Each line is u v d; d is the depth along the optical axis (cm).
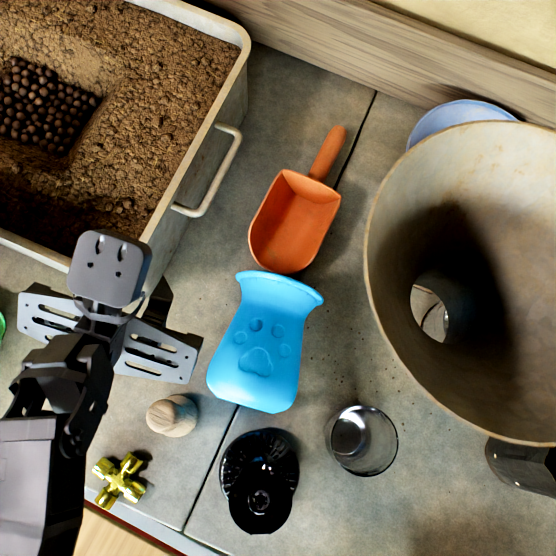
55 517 34.2
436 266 42.4
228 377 56.7
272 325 58.8
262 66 79.5
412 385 67.8
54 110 67.6
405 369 28.5
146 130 63.0
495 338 39.6
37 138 66.3
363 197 74.6
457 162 35.2
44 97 68.1
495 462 62.0
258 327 58.7
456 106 71.2
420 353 33.9
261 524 44.2
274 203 70.5
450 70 69.5
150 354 44.9
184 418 61.4
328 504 63.4
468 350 39.3
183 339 43.6
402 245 36.7
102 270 35.5
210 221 72.3
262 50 80.3
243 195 73.7
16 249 66.7
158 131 63.1
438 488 64.5
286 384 57.8
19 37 67.6
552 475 55.4
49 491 31.2
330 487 63.9
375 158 76.4
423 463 65.2
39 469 31.4
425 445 65.8
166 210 60.1
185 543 110.5
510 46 65.9
